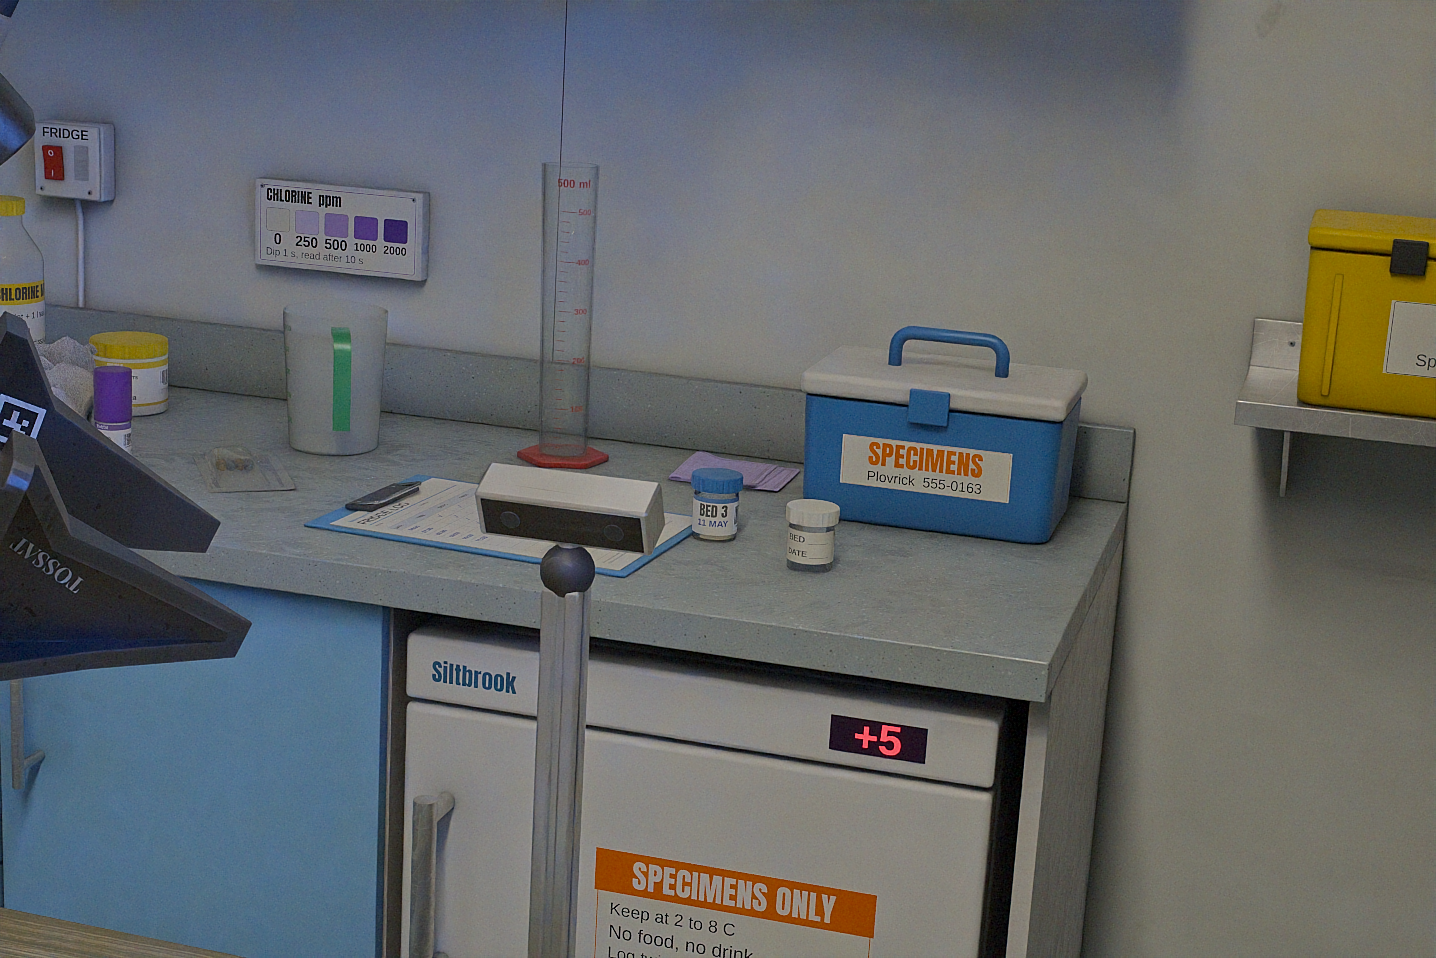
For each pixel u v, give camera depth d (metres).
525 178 2.517
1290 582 2.374
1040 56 2.328
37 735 2.163
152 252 2.670
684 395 2.500
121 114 2.642
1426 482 2.312
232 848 2.129
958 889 1.929
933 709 1.908
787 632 1.900
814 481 2.243
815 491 2.245
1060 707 1.972
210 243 2.645
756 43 2.409
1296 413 2.112
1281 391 2.203
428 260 2.572
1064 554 2.172
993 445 2.180
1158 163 2.318
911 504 2.219
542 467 2.393
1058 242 2.365
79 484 0.635
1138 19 2.292
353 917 2.107
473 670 2.015
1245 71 2.274
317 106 2.569
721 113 2.437
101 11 2.620
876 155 2.399
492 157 2.523
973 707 1.919
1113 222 2.344
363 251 2.566
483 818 2.045
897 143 2.390
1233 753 2.432
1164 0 2.281
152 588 0.554
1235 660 2.409
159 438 2.421
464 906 2.071
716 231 2.468
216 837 2.131
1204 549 2.392
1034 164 2.354
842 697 1.926
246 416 2.548
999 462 2.182
